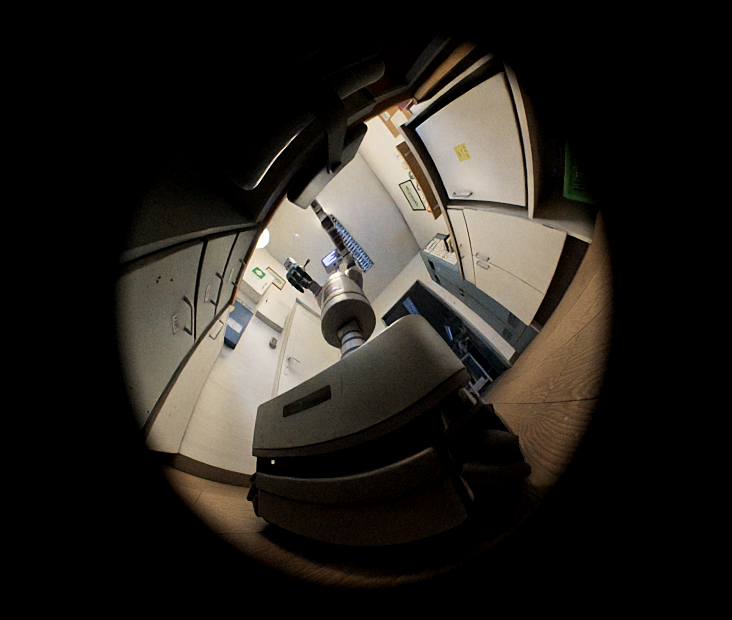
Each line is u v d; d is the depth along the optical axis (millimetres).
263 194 301
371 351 194
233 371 581
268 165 147
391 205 2239
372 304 3134
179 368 130
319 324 2135
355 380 174
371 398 145
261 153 116
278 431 159
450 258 1388
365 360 189
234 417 402
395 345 179
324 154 273
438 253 1578
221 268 261
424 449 80
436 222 1638
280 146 132
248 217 308
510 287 535
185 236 84
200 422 205
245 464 263
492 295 780
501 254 492
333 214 2069
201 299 201
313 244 2214
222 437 264
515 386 274
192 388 202
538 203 178
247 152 97
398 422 112
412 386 130
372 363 179
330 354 1846
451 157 384
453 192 560
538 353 227
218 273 248
